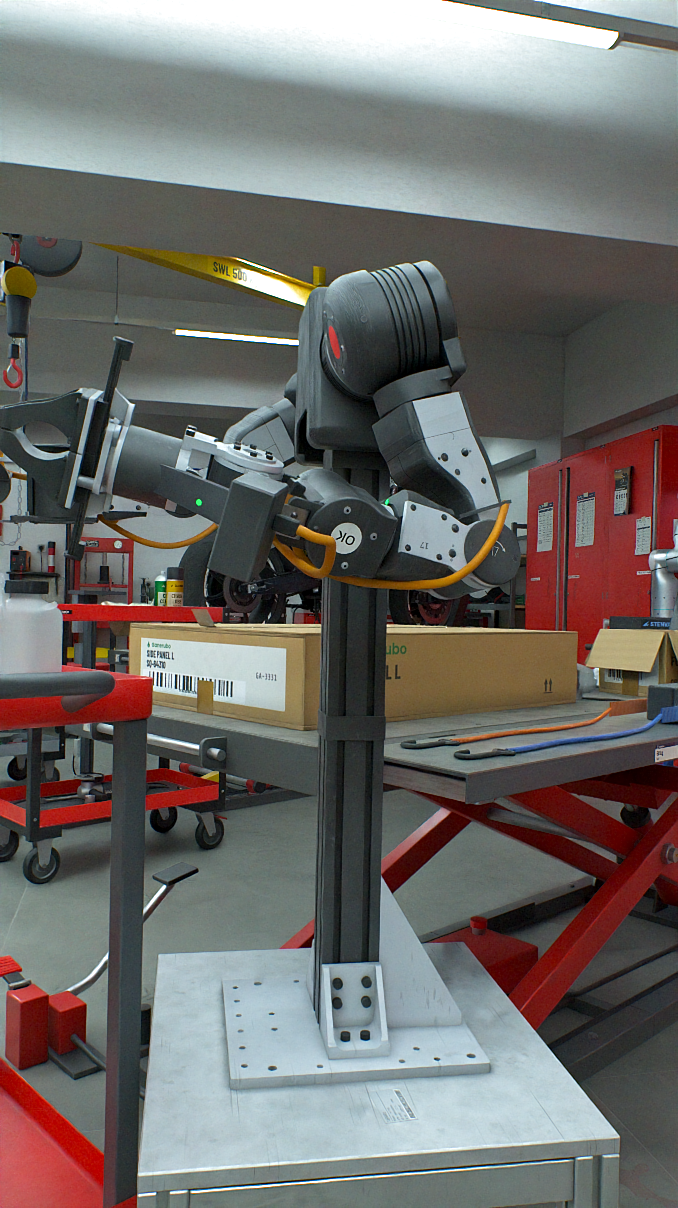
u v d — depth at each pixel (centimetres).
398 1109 79.5
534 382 699.5
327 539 61.9
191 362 640.8
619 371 624.2
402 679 150.5
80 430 65.9
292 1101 80.5
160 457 67.1
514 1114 79.2
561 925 262.2
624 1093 171.1
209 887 290.1
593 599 594.6
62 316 552.2
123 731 95.4
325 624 94.2
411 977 93.1
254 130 311.6
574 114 338.4
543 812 180.0
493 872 313.8
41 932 247.5
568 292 401.5
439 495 79.2
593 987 208.4
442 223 332.8
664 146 346.9
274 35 312.9
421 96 325.0
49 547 837.2
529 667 175.7
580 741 131.2
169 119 305.2
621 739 136.0
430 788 112.8
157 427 870.8
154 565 871.1
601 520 586.6
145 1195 69.9
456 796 109.7
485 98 330.5
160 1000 100.4
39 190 313.3
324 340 86.3
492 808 235.8
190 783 349.7
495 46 331.2
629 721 158.0
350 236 346.2
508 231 338.5
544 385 701.4
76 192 314.2
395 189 323.1
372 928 92.4
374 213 325.6
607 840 197.2
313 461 98.8
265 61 312.3
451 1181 74.1
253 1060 85.7
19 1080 119.8
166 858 322.1
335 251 361.1
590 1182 75.9
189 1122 76.9
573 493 625.2
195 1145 73.6
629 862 195.9
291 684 137.7
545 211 336.1
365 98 320.4
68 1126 109.5
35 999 176.2
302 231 342.6
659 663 200.0
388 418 78.0
